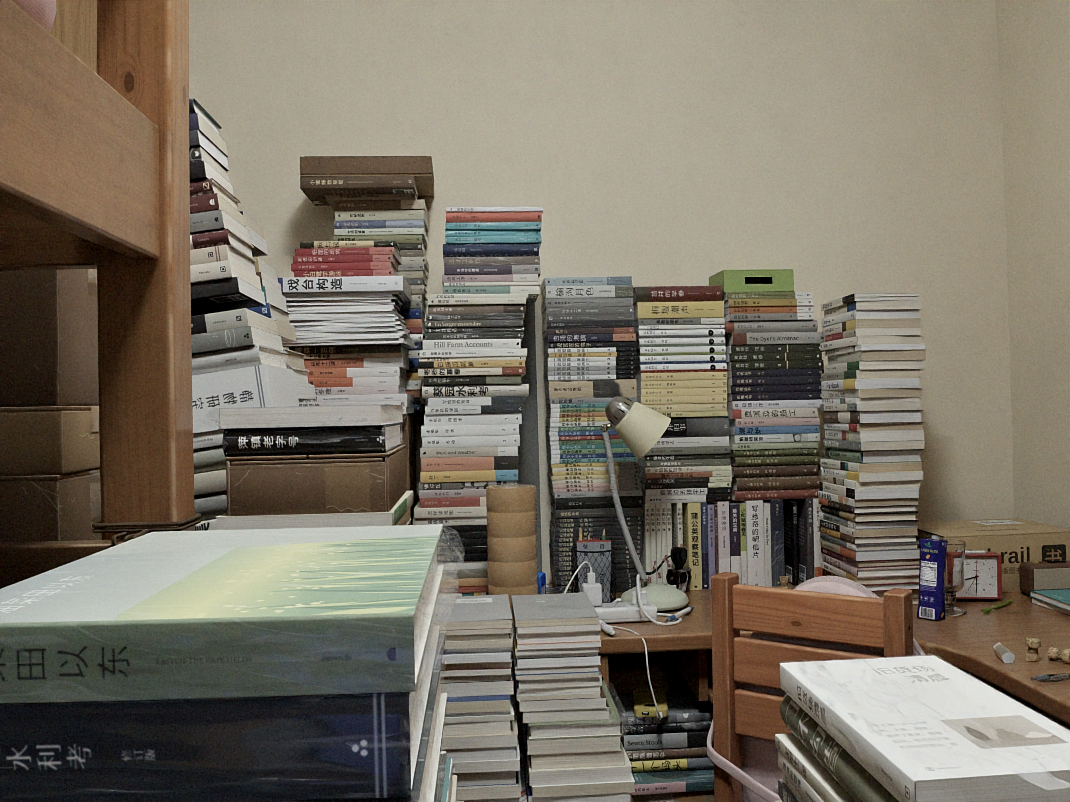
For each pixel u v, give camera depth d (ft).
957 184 7.947
